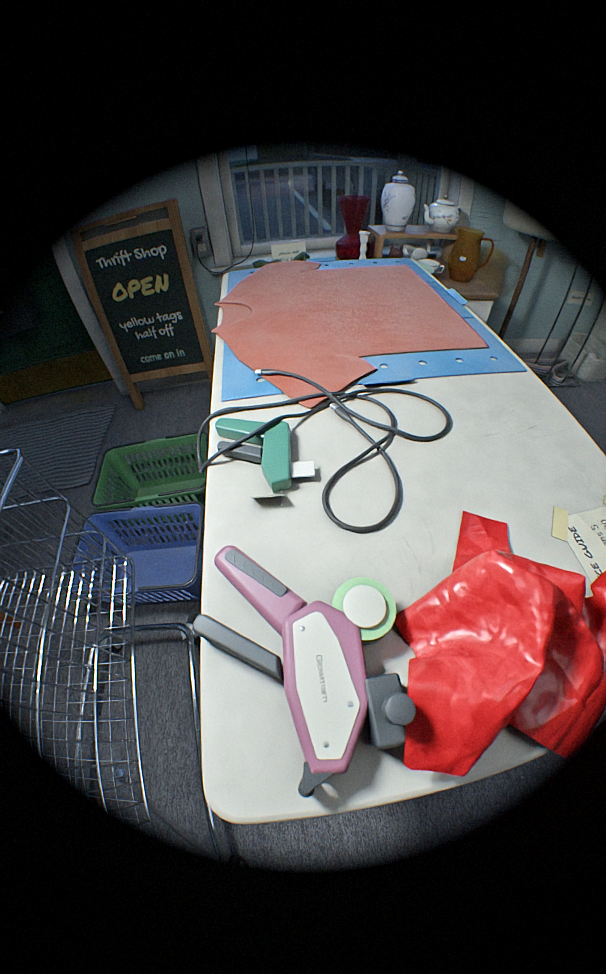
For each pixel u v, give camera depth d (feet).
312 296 2.439
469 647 0.865
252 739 0.865
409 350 1.935
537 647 0.721
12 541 4.113
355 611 0.944
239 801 0.772
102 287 4.100
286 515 1.299
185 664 3.192
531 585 0.772
